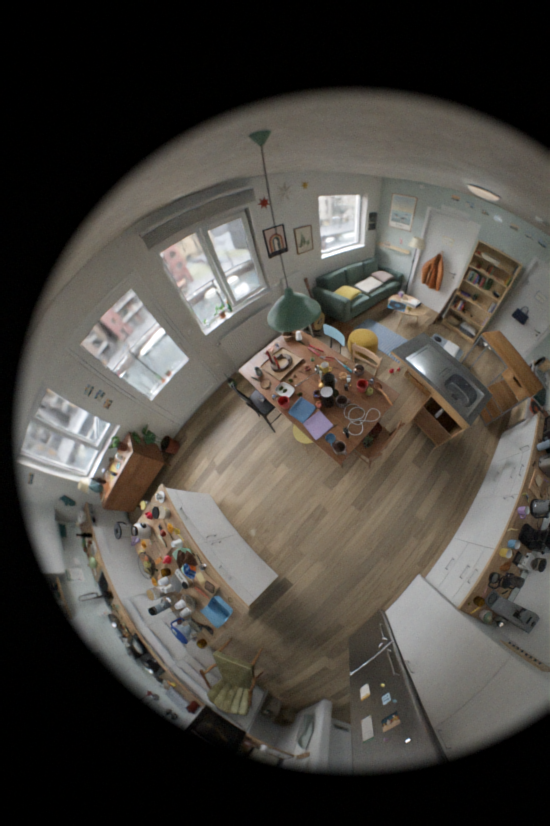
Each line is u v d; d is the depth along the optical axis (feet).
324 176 3.629
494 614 2.840
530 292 5.834
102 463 3.702
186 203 1.674
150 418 5.639
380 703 1.353
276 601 5.182
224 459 7.180
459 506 6.812
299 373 5.956
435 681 1.418
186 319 4.894
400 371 9.131
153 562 2.893
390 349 9.651
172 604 2.405
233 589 3.223
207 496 5.991
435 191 4.401
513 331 8.363
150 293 3.003
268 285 7.062
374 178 4.707
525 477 4.365
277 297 7.872
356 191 5.126
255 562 5.077
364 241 8.718
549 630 1.225
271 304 7.606
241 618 4.647
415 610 3.967
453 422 7.744
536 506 3.760
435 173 2.048
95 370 2.423
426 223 6.417
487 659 1.220
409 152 1.026
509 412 8.622
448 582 4.305
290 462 7.299
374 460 7.457
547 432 4.638
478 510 5.826
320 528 6.430
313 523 6.487
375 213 7.104
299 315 3.201
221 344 6.867
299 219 5.092
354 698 1.734
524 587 2.815
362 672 2.584
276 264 6.346
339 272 8.707
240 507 6.504
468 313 9.461
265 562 5.779
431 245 7.659
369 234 8.433
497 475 6.107
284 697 2.858
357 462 7.406
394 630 3.753
